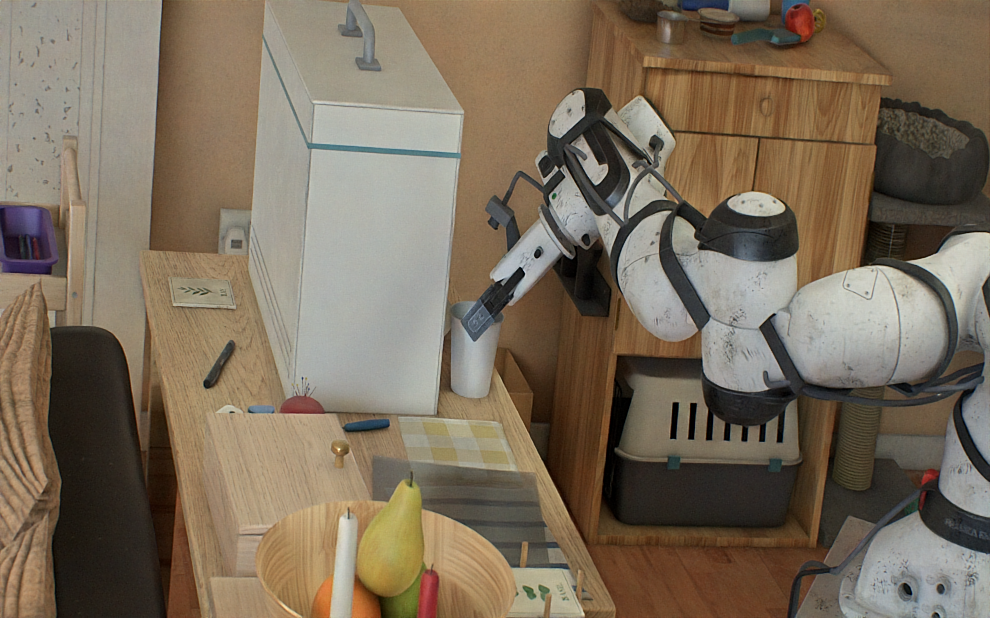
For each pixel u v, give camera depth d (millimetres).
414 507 2143
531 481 2735
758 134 4278
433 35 4466
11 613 2039
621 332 4325
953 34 4767
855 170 4355
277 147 2974
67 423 2722
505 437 2839
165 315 3039
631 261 2491
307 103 2733
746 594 4373
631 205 2557
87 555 2426
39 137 4204
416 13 4443
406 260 2796
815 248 4382
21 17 4135
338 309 2792
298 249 2775
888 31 4725
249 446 2518
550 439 4761
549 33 4529
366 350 2818
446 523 2292
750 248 2366
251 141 4432
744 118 4261
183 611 3991
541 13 4512
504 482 2714
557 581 2344
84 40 4166
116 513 2525
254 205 3183
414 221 2784
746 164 4290
